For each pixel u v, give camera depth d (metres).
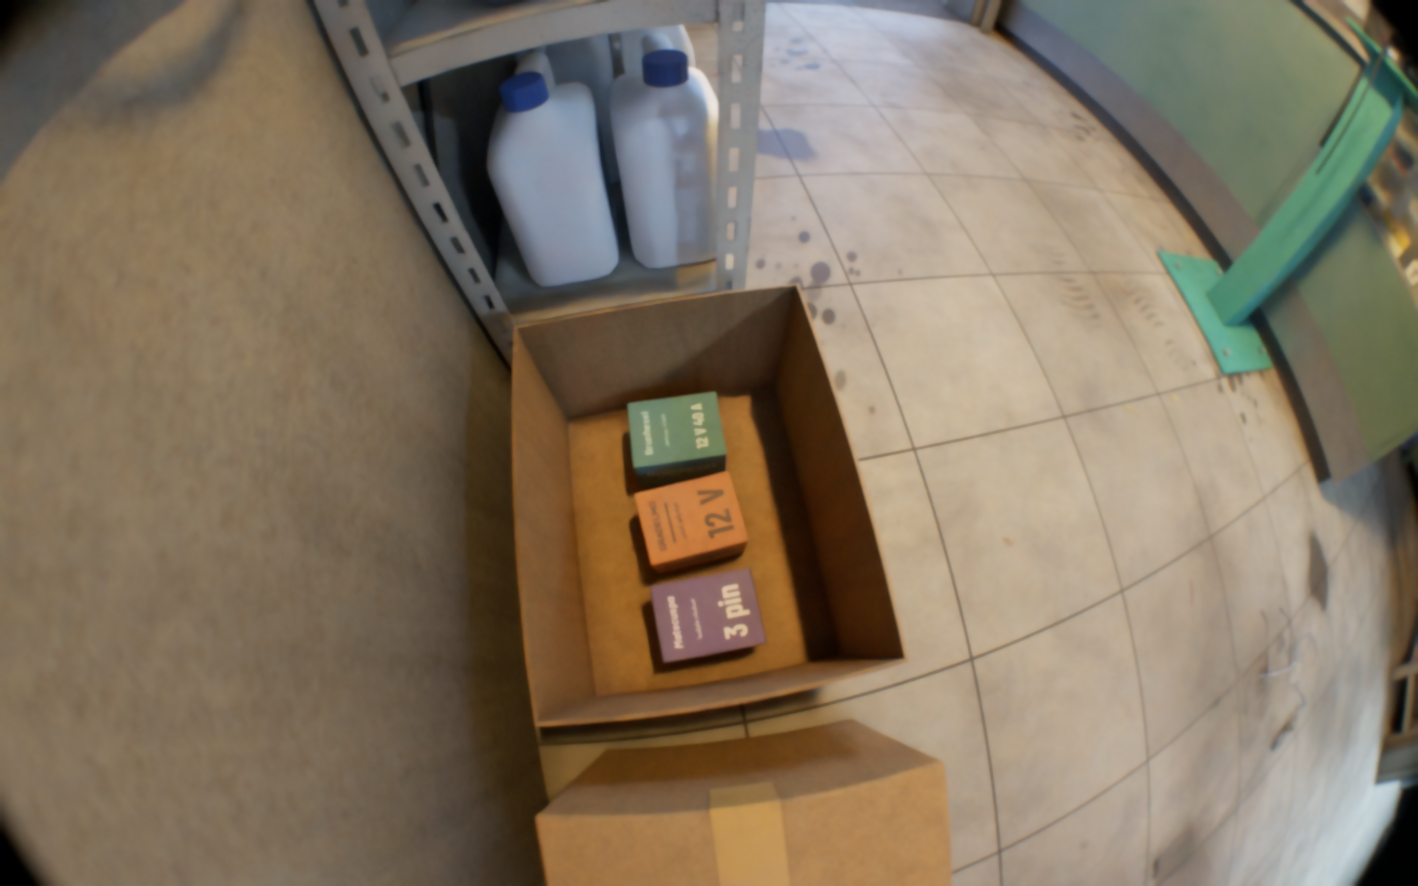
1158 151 0.926
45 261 0.055
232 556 0.165
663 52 0.402
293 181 0.228
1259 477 0.594
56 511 0.064
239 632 0.156
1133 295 0.787
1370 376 0.346
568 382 0.598
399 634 0.303
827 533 0.534
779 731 0.507
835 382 0.700
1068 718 0.476
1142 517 0.589
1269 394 0.679
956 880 0.394
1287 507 0.556
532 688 0.342
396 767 0.241
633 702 0.416
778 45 1.207
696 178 0.508
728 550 0.553
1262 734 0.365
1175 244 0.880
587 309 0.615
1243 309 0.680
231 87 0.148
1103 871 0.347
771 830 0.260
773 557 0.595
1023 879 0.375
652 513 0.545
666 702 0.385
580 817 0.267
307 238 0.250
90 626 0.069
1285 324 0.632
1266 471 0.598
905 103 1.059
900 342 0.729
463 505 0.473
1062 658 0.515
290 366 0.234
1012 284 0.784
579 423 0.678
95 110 0.058
